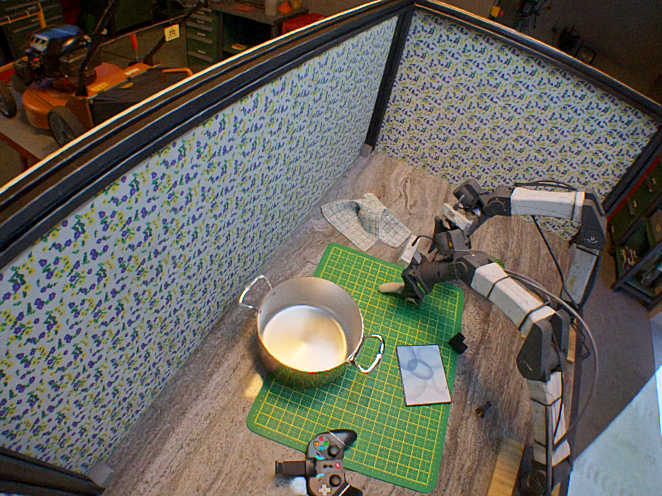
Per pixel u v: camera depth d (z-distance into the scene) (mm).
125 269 493
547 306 663
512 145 1232
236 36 3177
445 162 1407
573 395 911
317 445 717
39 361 393
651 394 1910
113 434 639
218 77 468
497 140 1248
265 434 747
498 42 1037
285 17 2698
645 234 2497
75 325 437
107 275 462
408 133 1403
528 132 1173
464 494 712
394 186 1382
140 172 439
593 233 777
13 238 273
